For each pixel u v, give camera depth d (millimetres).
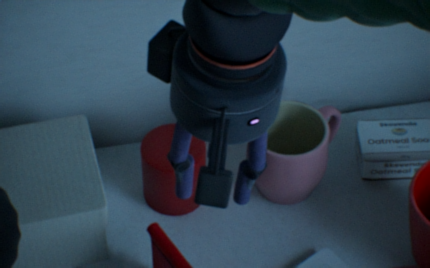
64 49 1179
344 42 1251
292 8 660
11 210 616
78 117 1178
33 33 1155
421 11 530
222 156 796
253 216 1205
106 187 1231
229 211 1210
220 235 1188
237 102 795
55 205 1100
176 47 820
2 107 1224
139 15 1165
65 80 1213
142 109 1268
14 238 614
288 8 663
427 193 1155
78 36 1170
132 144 1273
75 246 1136
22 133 1163
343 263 1146
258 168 882
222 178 777
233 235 1188
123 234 1189
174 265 1067
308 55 1255
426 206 1168
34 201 1103
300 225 1197
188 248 1177
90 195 1108
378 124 1248
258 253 1173
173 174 1153
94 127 1275
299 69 1269
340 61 1272
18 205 1100
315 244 1181
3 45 1159
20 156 1142
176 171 887
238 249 1176
